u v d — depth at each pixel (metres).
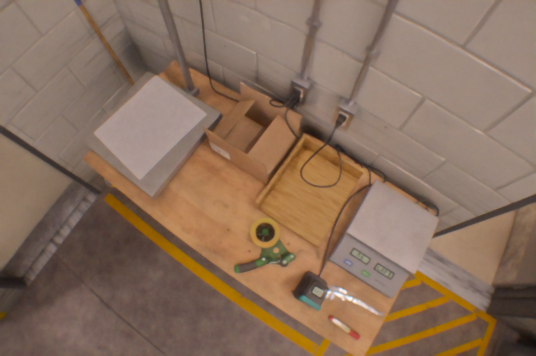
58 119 1.499
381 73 0.846
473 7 0.533
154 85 1.310
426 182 1.139
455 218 1.206
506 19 0.509
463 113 0.766
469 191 1.010
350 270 1.097
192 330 1.846
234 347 1.812
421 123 0.904
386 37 0.730
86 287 1.924
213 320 1.873
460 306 1.892
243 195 1.247
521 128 0.676
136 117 1.254
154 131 1.228
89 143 1.209
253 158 1.054
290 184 1.253
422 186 1.175
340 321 1.069
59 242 2.031
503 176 0.845
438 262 2.006
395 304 1.910
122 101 1.286
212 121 1.247
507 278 1.804
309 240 1.170
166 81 1.324
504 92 0.635
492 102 0.678
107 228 2.082
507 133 0.717
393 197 1.128
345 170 1.268
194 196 1.243
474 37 0.582
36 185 1.683
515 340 1.774
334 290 1.106
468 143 0.839
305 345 1.819
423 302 1.910
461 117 0.787
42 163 1.646
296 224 1.193
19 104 1.245
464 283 1.947
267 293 1.108
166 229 2.090
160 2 0.893
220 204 1.232
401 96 0.866
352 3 0.705
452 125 0.827
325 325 1.064
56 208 1.940
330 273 1.135
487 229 2.094
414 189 1.230
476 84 0.670
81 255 2.005
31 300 1.872
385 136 1.072
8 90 1.162
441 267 1.992
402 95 0.861
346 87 0.987
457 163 0.939
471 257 2.018
